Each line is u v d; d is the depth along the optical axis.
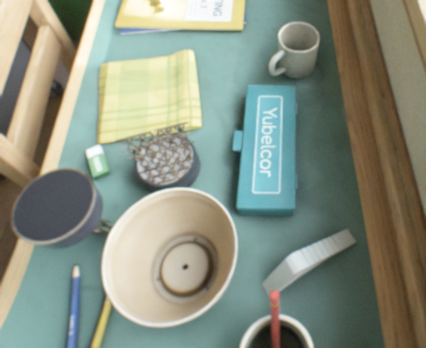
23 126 0.792
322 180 0.663
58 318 0.538
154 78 0.762
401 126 0.628
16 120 0.787
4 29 0.760
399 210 0.598
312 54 0.731
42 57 0.892
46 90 0.896
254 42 0.833
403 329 0.545
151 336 0.528
